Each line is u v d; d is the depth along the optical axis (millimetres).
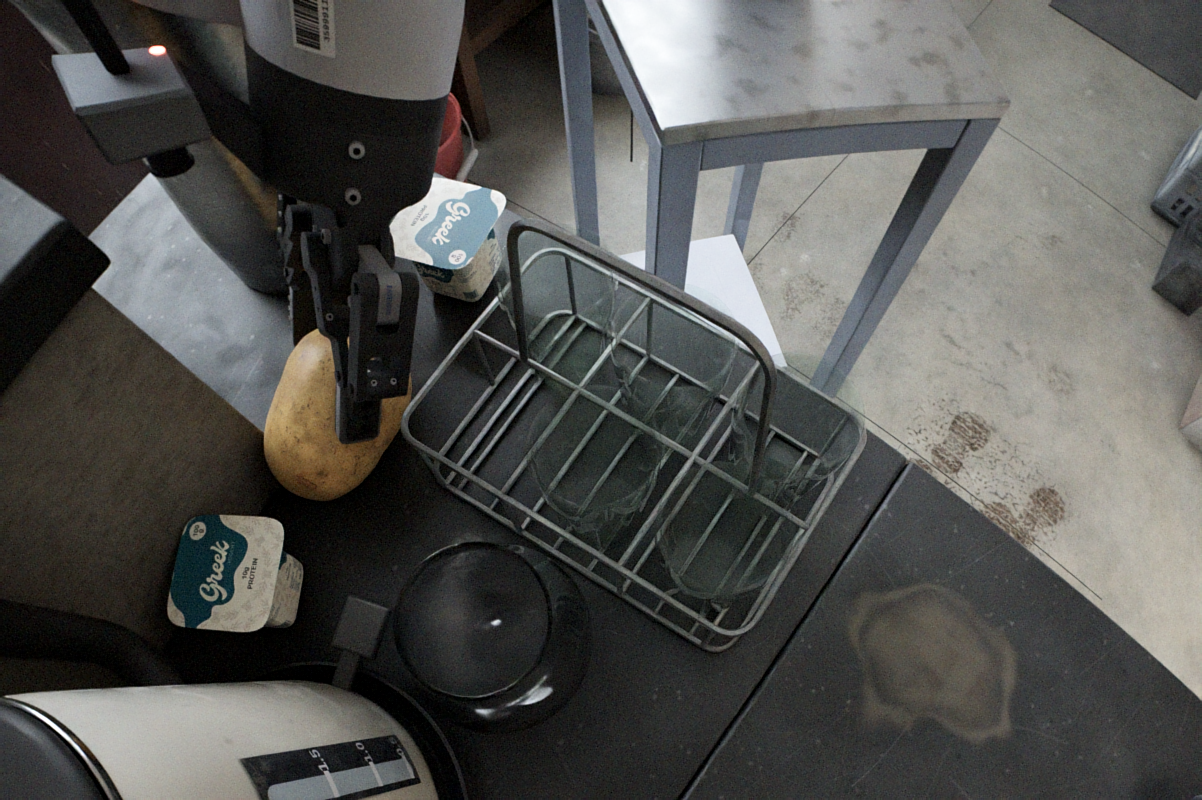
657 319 369
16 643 196
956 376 1242
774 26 379
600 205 1251
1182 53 1404
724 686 347
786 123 377
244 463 309
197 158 249
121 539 263
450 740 323
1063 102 1361
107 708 150
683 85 368
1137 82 1386
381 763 258
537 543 348
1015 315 1268
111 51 145
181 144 161
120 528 258
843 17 384
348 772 230
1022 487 1222
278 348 358
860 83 376
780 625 352
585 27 546
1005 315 1266
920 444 1220
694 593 352
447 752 316
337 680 299
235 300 361
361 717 274
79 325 185
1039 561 363
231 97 173
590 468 357
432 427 356
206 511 305
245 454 306
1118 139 1357
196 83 160
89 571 255
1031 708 354
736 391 304
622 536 354
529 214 1243
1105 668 358
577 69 596
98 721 141
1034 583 362
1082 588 1205
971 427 1230
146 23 196
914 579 358
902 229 536
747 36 377
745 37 376
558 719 342
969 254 1280
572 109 649
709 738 344
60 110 793
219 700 200
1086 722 354
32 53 743
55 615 216
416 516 350
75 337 186
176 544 298
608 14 378
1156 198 1310
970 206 1297
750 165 809
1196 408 1224
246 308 360
